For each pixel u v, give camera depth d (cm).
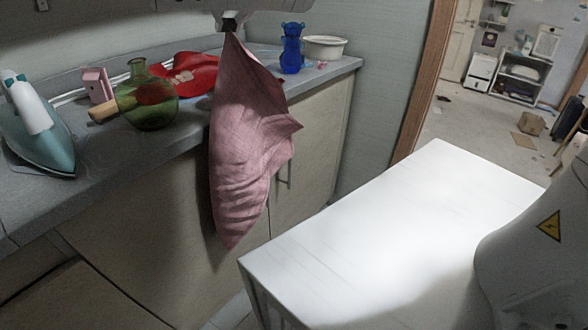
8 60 44.8
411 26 71.8
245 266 23.5
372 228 27.7
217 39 95.0
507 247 19.9
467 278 21.9
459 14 287.0
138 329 50.0
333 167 114.7
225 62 36.1
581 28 220.4
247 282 26.2
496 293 19.0
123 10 62.8
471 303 19.7
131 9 64.6
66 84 58.9
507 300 17.5
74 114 47.6
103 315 40.0
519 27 266.3
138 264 44.2
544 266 15.2
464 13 282.7
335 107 89.2
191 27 84.7
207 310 75.0
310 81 64.2
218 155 43.4
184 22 81.4
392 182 34.2
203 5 27.0
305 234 27.0
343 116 99.0
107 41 63.9
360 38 82.8
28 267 27.7
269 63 76.2
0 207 25.0
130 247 41.3
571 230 14.0
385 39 78.7
